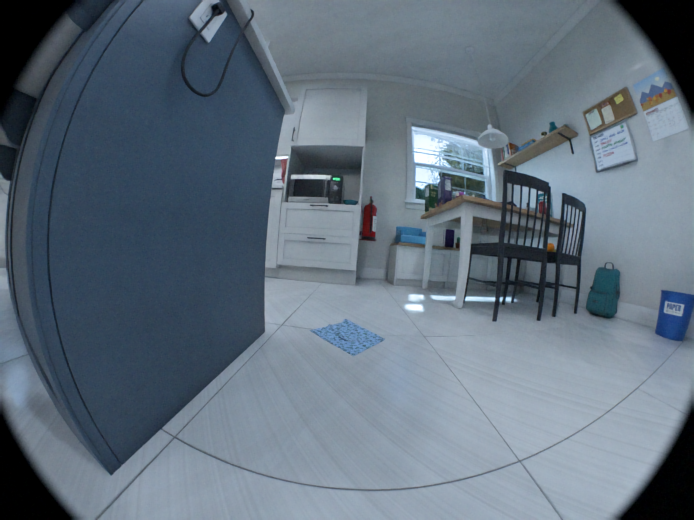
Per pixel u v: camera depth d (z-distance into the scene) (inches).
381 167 90.64
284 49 65.92
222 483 5.47
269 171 24.33
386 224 92.28
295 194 71.69
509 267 49.13
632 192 19.72
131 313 7.12
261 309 25.92
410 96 86.78
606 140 24.31
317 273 73.50
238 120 15.03
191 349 12.14
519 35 32.66
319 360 21.47
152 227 8.59
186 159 10.31
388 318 38.31
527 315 38.24
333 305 45.23
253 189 20.96
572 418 7.24
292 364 19.95
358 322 35.27
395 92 87.07
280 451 8.88
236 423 10.37
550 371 14.85
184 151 9.90
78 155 3.12
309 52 69.54
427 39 53.87
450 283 77.80
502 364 19.06
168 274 10.22
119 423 4.44
